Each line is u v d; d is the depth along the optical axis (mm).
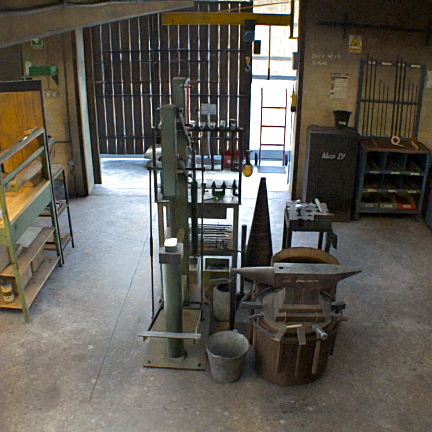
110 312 3923
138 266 4593
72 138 5847
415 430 2745
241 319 3855
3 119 4025
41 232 4259
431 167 5373
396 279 4357
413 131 5558
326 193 5554
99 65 6893
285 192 6264
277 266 3091
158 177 6747
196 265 4610
